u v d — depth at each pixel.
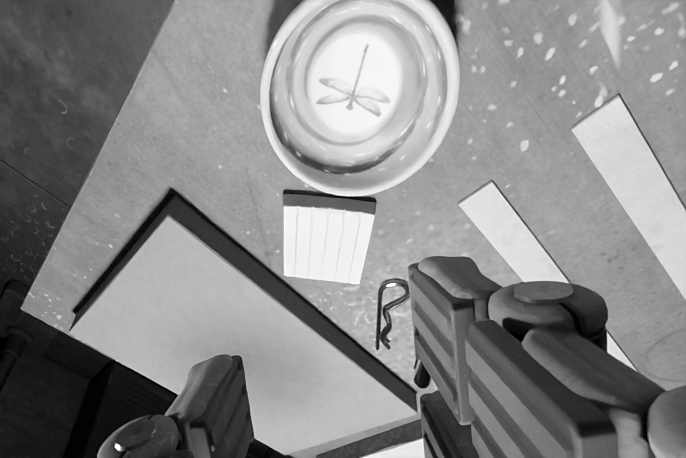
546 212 0.248
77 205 0.303
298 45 0.192
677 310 0.286
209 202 0.282
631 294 0.282
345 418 0.429
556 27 0.183
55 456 2.404
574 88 0.199
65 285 0.375
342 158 0.230
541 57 0.192
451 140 0.226
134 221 0.306
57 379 2.565
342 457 0.517
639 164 0.218
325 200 0.262
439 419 0.086
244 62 0.214
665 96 0.196
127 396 2.295
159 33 0.211
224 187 0.272
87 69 1.229
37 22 1.155
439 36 0.171
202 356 0.386
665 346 0.312
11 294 2.019
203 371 0.092
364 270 0.305
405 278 0.304
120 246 0.327
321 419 0.439
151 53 0.218
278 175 0.259
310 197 0.264
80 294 0.381
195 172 0.267
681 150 0.212
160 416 0.079
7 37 1.198
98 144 1.408
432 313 0.074
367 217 0.257
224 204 0.282
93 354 2.445
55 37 1.177
